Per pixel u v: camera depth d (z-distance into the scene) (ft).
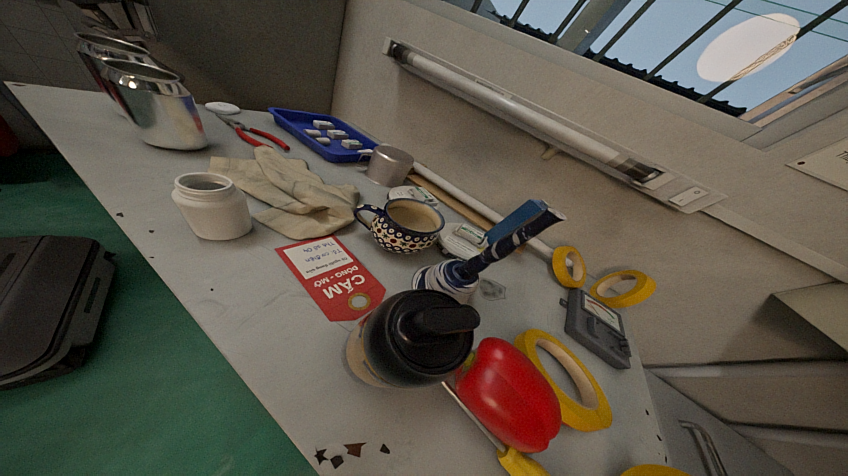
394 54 1.430
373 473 0.465
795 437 1.340
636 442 0.750
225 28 1.383
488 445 0.581
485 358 0.570
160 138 0.892
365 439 0.499
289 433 0.463
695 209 1.086
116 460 1.583
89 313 1.886
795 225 1.012
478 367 0.556
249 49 1.534
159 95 0.781
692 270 1.300
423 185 1.661
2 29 2.344
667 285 1.407
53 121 0.836
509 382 0.526
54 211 2.635
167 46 1.294
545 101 1.300
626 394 0.894
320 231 0.881
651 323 1.574
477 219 1.569
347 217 0.953
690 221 1.202
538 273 1.362
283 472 1.824
